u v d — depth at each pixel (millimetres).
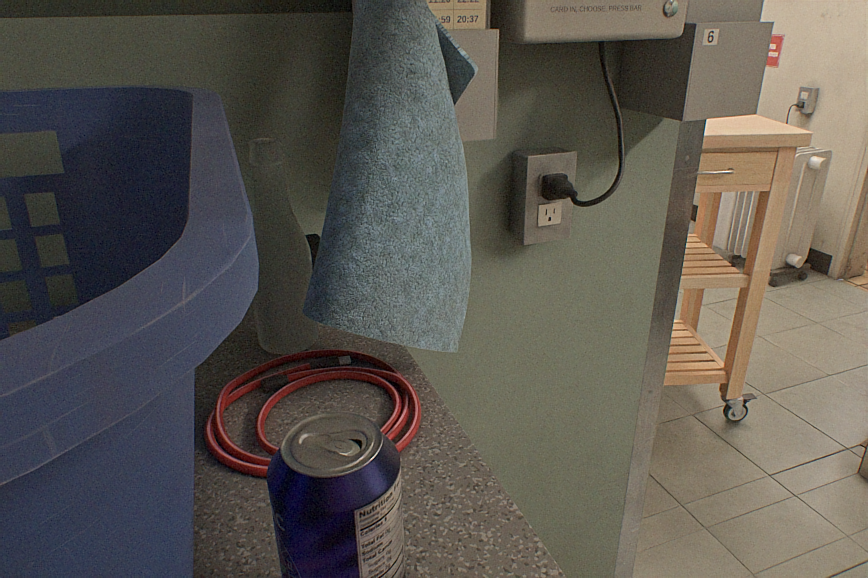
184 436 199
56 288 660
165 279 142
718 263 1832
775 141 1555
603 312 957
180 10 605
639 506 1177
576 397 1006
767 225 1671
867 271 3029
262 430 468
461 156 485
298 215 725
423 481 425
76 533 152
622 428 1076
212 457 451
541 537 1108
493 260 847
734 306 2700
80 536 154
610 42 786
